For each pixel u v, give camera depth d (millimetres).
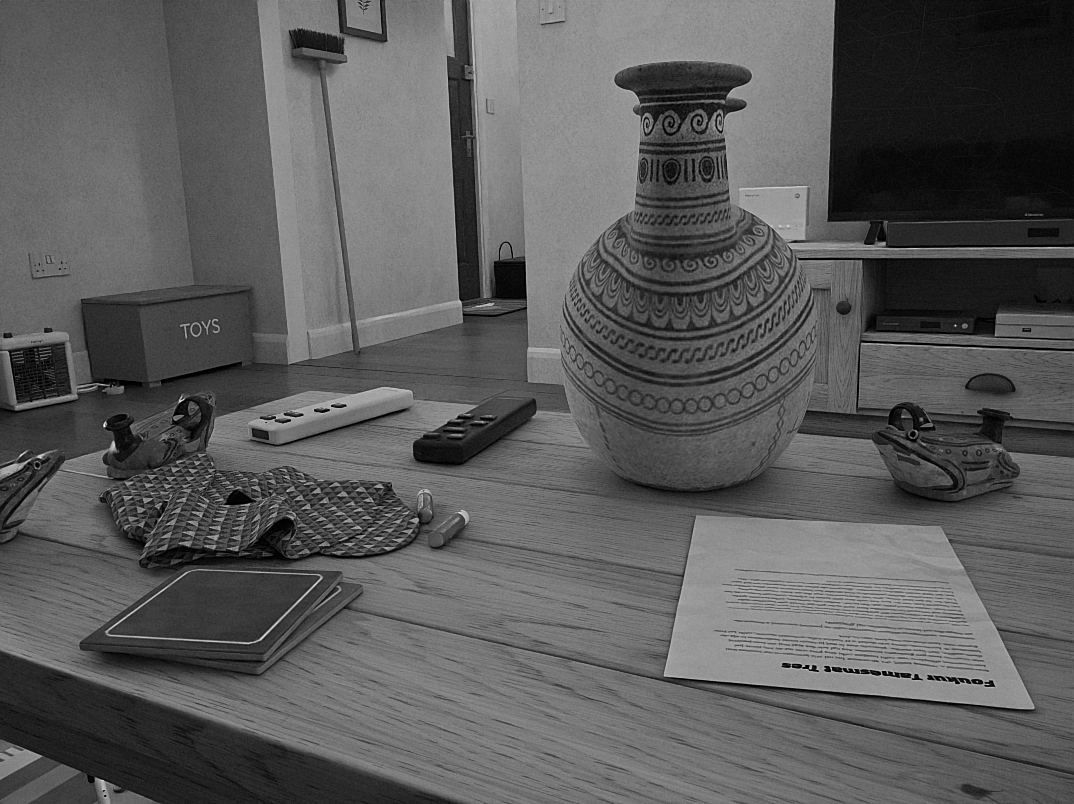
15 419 2880
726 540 554
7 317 3184
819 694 385
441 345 4062
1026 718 362
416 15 4278
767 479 672
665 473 632
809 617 448
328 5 3757
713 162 560
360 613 475
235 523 577
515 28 6035
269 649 421
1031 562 510
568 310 639
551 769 340
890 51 2279
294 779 363
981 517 581
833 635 432
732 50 2652
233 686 407
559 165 2981
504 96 5975
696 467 622
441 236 4586
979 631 430
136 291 3633
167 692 404
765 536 558
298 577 499
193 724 387
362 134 4001
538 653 428
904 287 2519
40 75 3225
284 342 3687
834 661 408
